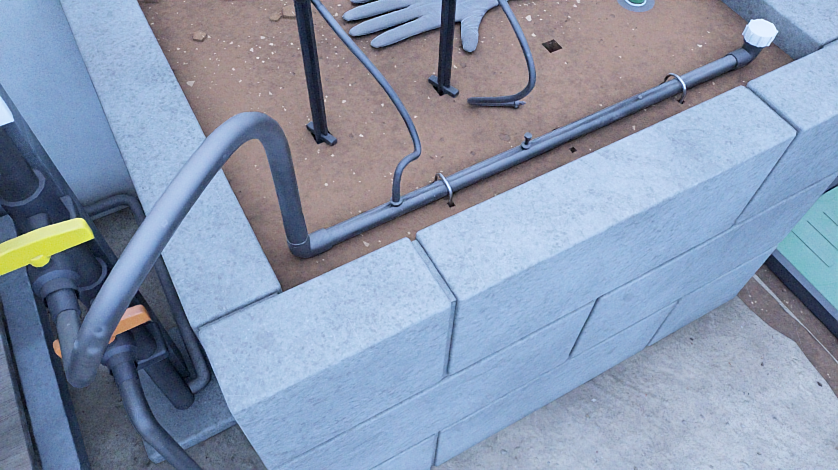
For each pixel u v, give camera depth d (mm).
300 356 503
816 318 1100
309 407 543
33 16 856
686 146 622
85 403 990
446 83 699
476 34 743
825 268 1120
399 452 785
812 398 1006
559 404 997
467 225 570
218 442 961
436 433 823
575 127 659
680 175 603
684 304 947
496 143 669
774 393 1010
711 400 1003
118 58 679
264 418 514
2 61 880
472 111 693
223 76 717
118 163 1104
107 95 650
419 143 581
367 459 740
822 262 1126
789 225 903
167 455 673
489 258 553
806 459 956
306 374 496
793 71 679
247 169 647
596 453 958
